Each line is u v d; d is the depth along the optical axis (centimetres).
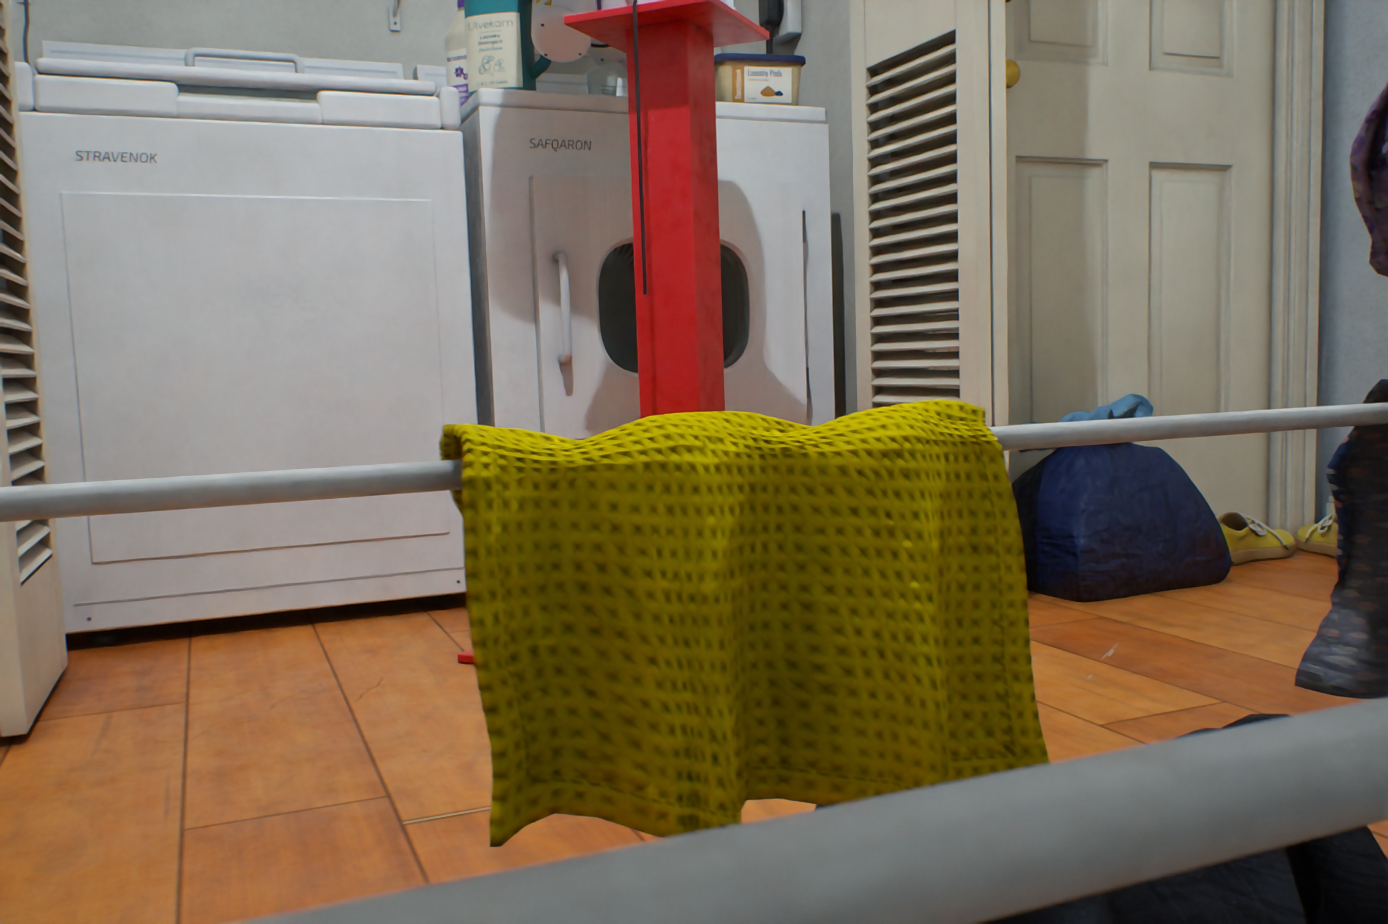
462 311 211.2
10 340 159.5
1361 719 8.8
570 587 36.3
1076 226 238.4
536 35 197.9
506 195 212.5
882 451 39.0
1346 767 8.5
